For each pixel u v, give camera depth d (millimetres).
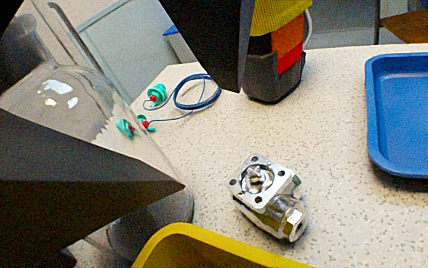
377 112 237
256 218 181
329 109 274
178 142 323
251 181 168
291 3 252
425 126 212
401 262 148
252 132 289
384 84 269
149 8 1218
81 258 238
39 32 317
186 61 1368
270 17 245
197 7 70
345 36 2132
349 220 182
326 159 228
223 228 213
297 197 191
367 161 212
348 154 224
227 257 150
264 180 169
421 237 154
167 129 354
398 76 270
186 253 178
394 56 264
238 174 179
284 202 175
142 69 1217
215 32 75
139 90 1211
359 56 327
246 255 136
